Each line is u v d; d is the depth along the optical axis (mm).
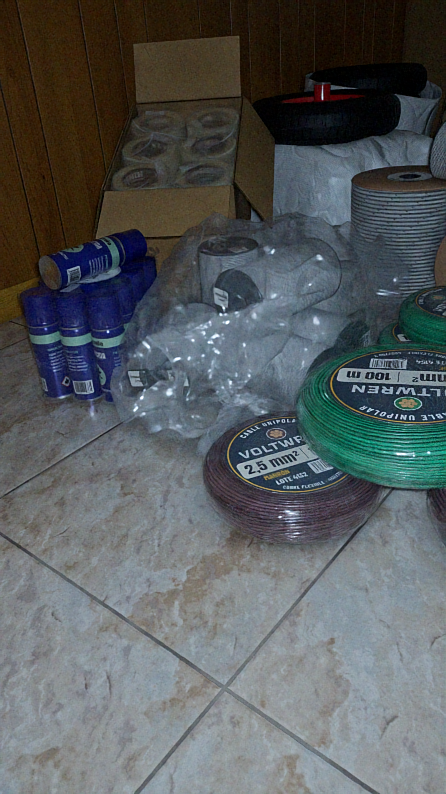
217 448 815
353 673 587
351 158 1444
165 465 895
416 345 869
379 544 730
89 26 1406
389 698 563
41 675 609
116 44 1473
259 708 563
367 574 691
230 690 580
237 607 663
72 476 888
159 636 638
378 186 1258
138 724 558
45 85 1360
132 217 1164
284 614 651
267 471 762
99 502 833
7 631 658
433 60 2491
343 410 734
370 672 587
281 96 1668
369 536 742
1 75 1279
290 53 1986
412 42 2511
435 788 496
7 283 1413
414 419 699
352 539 740
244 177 1230
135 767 526
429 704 556
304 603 662
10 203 1367
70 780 521
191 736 545
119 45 1484
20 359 1242
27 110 1342
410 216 1239
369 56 2358
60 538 777
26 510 829
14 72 1298
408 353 847
